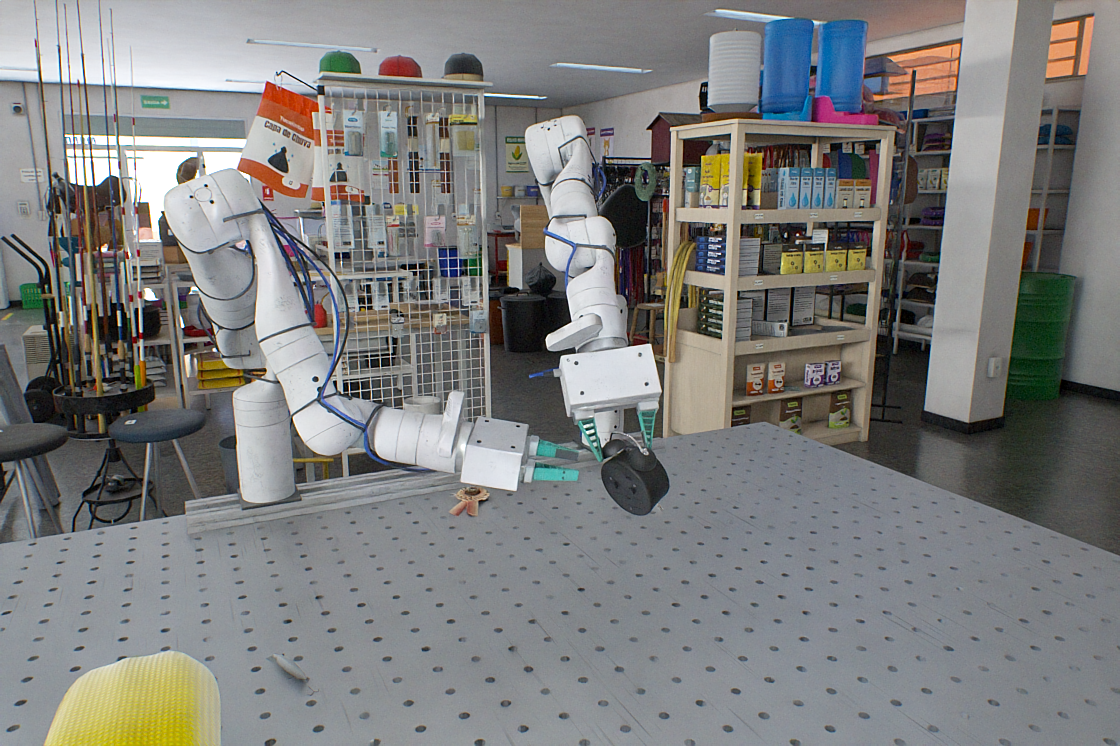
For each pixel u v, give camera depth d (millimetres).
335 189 3497
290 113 3427
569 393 1053
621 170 8731
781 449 1816
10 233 10621
